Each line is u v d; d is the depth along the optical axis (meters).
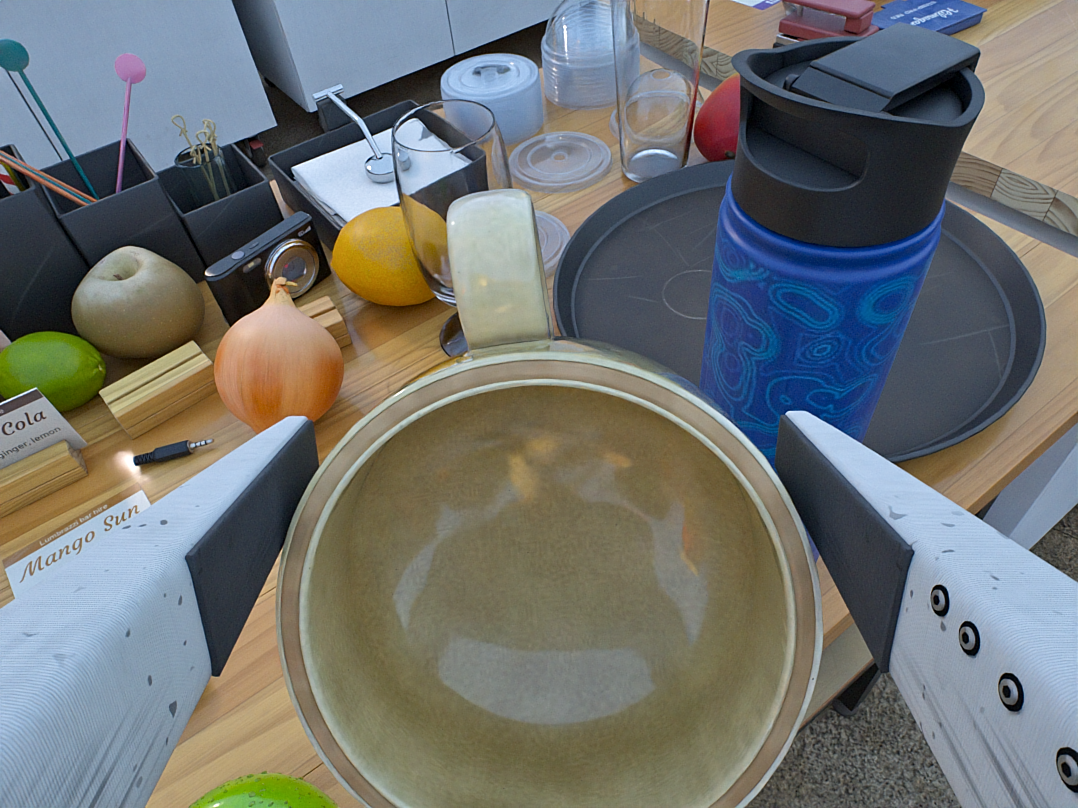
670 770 0.142
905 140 0.201
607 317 0.542
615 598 0.172
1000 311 0.511
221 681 0.390
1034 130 0.664
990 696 0.077
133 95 1.870
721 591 0.162
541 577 0.174
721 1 0.908
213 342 0.570
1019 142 0.653
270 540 0.120
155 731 0.087
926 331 0.505
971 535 0.094
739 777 0.124
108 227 0.553
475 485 0.170
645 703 0.164
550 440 0.168
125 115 0.593
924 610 0.090
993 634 0.077
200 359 0.523
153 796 0.355
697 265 0.572
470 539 0.172
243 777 0.303
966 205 0.696
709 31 0.856
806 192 0.221
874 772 1.018
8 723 0.065
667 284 0.560
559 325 0.518
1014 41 0.776
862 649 0.831
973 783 0.080
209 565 0.099
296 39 2.025
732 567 0.160
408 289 0.539
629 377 0.118
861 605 0.106
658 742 0.153
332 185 0.648
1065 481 0.867
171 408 0.517
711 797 0.125
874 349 0.261
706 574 0.164
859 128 0.200
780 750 0.123
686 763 0.140
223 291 0.541
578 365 0.119
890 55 0.227
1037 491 0.789
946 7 0.810
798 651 0.121
